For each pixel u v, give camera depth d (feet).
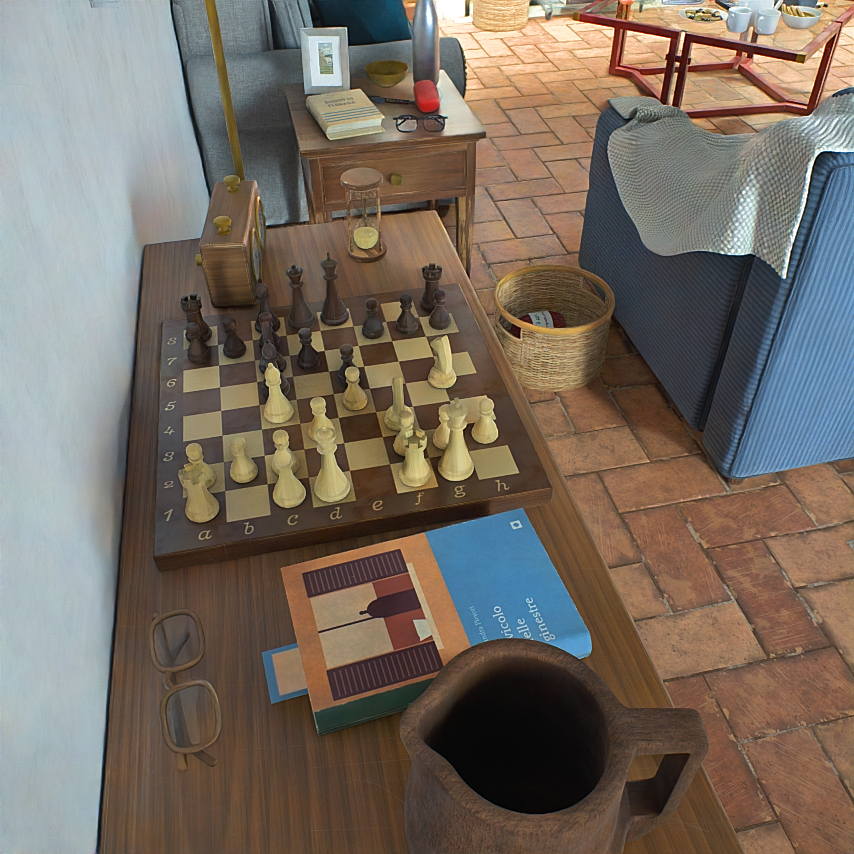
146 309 3.327
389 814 1.820
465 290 3.398
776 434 5.567
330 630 2.057
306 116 6.843
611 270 7.196
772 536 5.778
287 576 2.184
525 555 2.226
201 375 2.883
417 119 6.510
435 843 1.408
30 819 1.458
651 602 5.373
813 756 4.583
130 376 2.992
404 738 1.338
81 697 1.853
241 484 2.484
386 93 7.208
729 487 6.132
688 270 5.863
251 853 1.762
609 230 7.101
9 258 1.832
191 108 8.103
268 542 2.343
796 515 5.916
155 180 4.539
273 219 8.699
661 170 6.013
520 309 7.524
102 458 2.391
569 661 1.462
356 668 1.976
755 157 4.618
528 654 1.476
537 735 1.718
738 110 11.364
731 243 4.765
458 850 1.357
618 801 1.350
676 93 10.813
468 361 2.921
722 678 4.953
